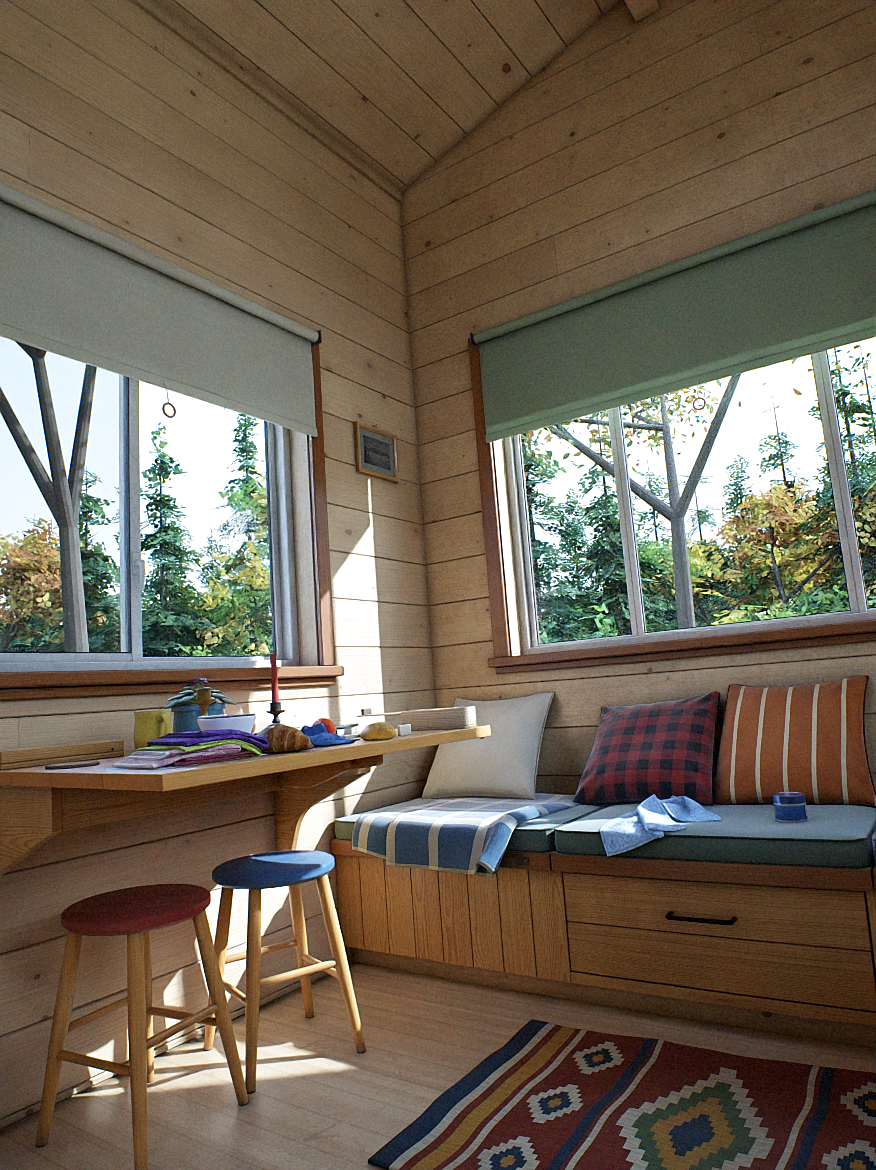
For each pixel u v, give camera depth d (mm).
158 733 1685
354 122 2946
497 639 2872
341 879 2430
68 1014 1524
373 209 3167
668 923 1843
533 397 2850
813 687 2215
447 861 2144
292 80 2704
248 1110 1576
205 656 2315
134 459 2167
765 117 2473
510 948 2076
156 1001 1873
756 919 1732
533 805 2228
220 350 2317
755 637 2333
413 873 2276
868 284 2233
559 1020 1910
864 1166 1228
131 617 2090
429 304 3207
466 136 3169
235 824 2154
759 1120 1393
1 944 1601
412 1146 1397
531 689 2796
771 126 2460
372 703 2716
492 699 2885
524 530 2987
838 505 2363
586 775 2390
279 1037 1924
